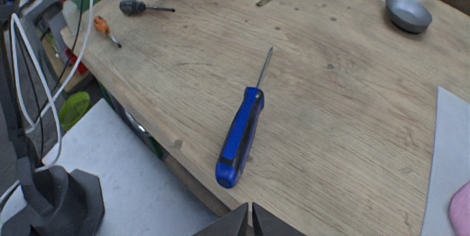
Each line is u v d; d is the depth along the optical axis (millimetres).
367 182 235
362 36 394
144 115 341
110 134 599
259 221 106
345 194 232
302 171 256
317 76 343
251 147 284
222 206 917
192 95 352
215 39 435
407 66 335
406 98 296
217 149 289
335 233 211
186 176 1017
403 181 227
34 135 1701
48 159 573
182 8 540
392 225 203
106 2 676
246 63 381
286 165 264
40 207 360
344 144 268
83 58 500
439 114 267
